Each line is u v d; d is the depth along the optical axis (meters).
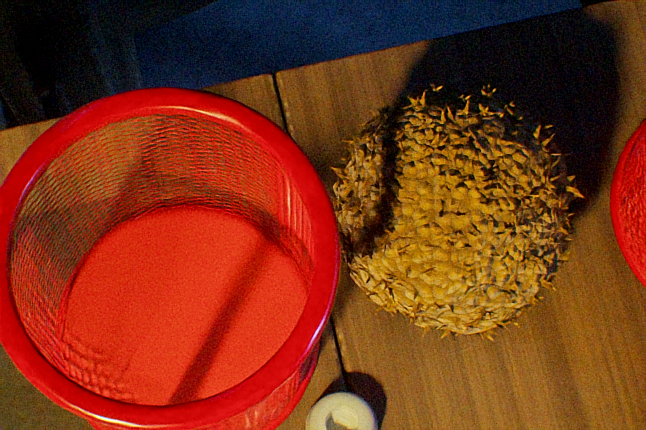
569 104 0.475
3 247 0.362
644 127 0.444
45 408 0.447
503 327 0.454
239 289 0.454
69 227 0.421
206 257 0.457
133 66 1.212
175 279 0.455
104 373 0.446
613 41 0.482
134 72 1.211
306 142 0.472
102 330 0.450
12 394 0.448
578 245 0.462
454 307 0.409
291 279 0.455
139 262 0.456
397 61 0.480
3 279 0.360
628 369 0.451
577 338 0.453
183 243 0.458
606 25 0.483
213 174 0.426
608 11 0.485
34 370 0.353
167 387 0.445
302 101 0.476
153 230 0.459
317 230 0.364
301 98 0.476
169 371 0.447
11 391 0.449
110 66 0.977
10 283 0.361
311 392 0.449
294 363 0.355
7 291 0.359
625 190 0.452
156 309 0.452
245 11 1.289
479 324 0.417
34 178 0.368
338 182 0.431
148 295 0.453
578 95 0.476
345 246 0.415
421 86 0.477
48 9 0.826
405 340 0.453
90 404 0.351
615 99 0.476
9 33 0.844
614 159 0.470
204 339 0.450
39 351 0.355
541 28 0.483
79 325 0.450
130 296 0.453
